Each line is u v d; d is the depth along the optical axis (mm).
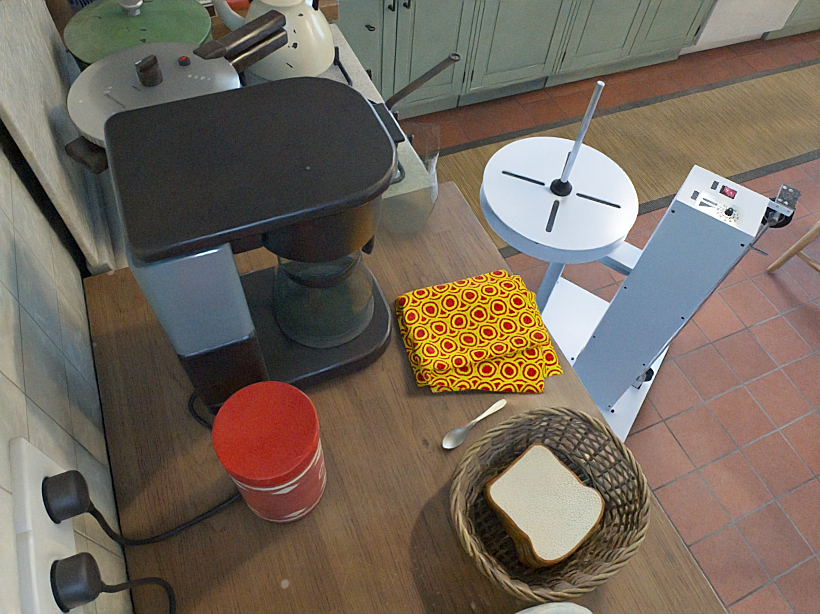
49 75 913
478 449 680
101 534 602
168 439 728
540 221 1278
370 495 707
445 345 809
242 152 542
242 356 648
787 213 1160
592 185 1354
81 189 896
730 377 1890
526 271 2080
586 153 1417
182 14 1029
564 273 2087
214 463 715
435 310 841
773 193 2407
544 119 2573
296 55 1108
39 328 614
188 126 558
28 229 679
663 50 2761
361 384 789
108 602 559
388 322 802
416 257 920
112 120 556
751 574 1545
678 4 2561
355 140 562
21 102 697
